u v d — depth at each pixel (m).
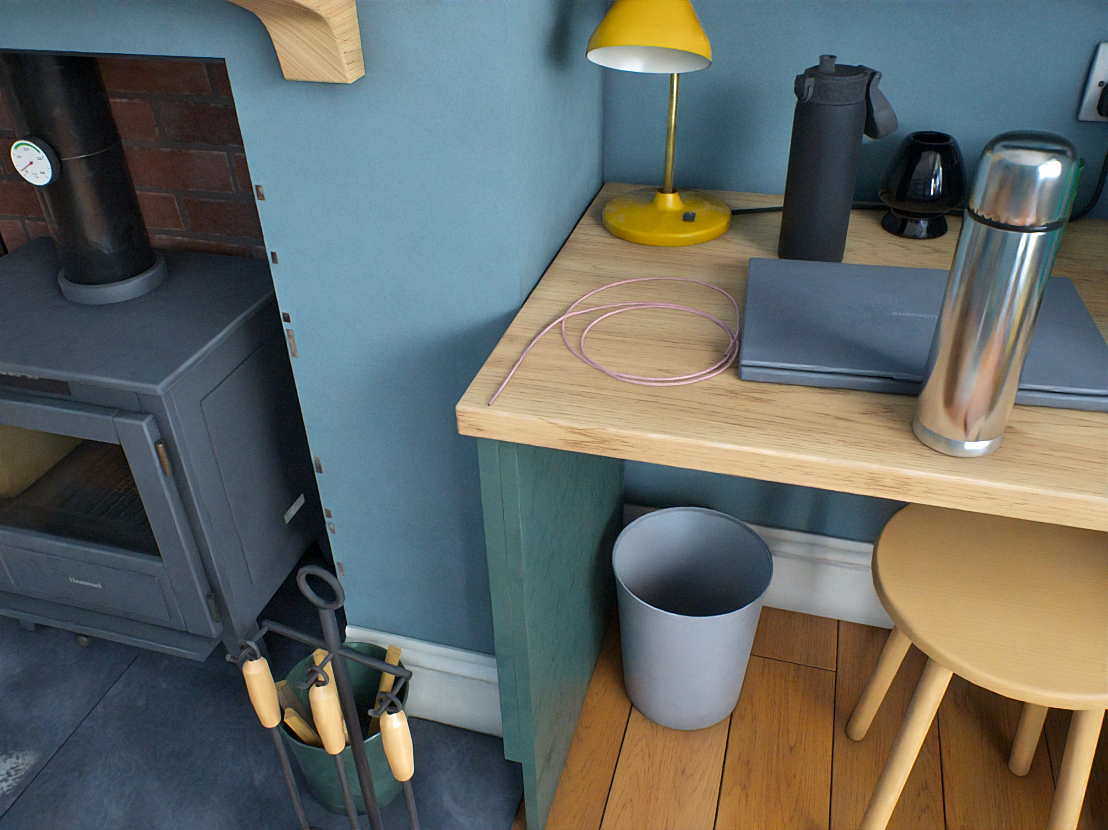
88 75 1.187
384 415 1.122
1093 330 0.851
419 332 1.038
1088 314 0.876
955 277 0.679
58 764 1.366
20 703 1.461
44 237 1.520
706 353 0.883
